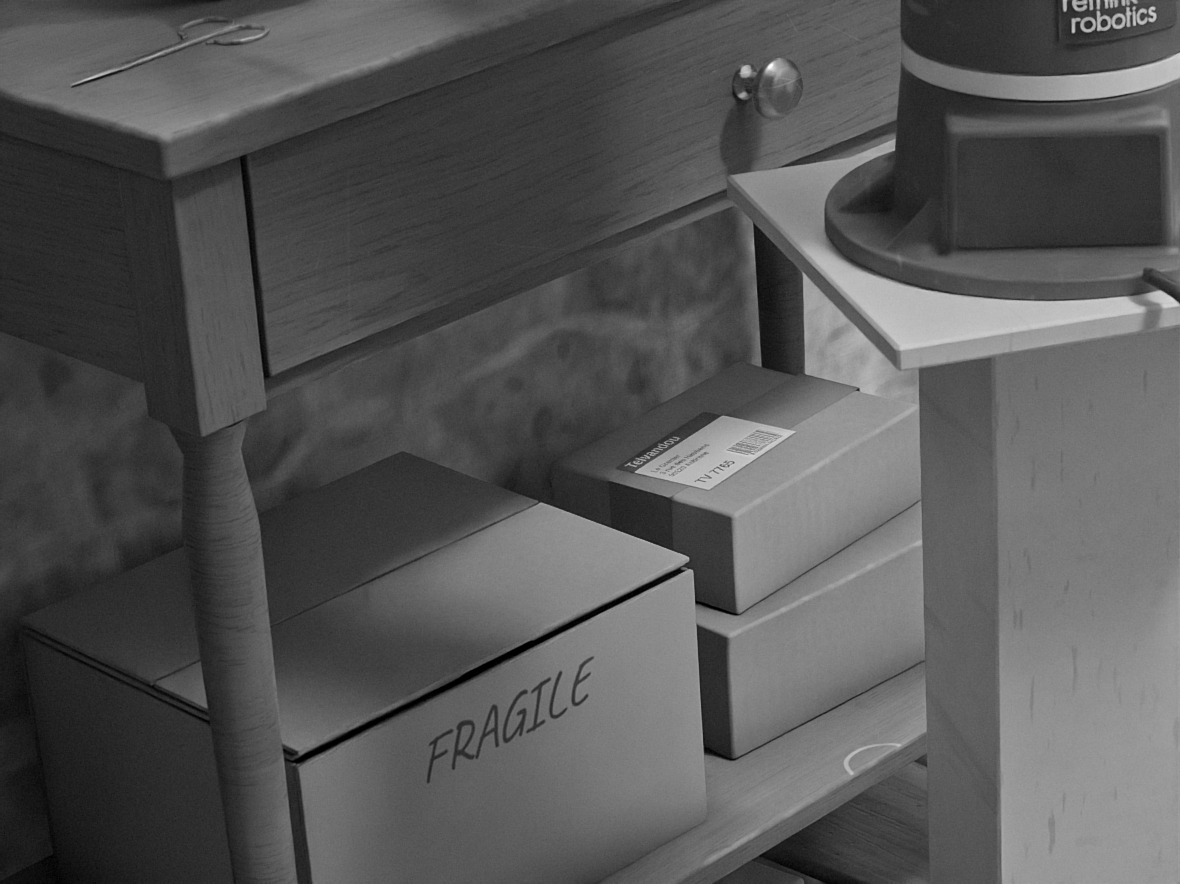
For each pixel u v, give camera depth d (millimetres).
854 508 2177
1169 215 1510
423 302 1697
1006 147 1495
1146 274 1486
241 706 1688
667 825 2028
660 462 2143
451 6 1691
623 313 2347
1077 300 1495
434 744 1856
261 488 2129
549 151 1737
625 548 1990
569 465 2144
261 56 1626
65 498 2008
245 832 1721
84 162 1614
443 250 1697
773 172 1657
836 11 1881
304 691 1839
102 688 1888
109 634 1907
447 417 2244
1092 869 1690
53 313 1677
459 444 2259
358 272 1657
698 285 2400
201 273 1581
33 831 2052
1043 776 1656
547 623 1905
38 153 1637
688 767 2028
